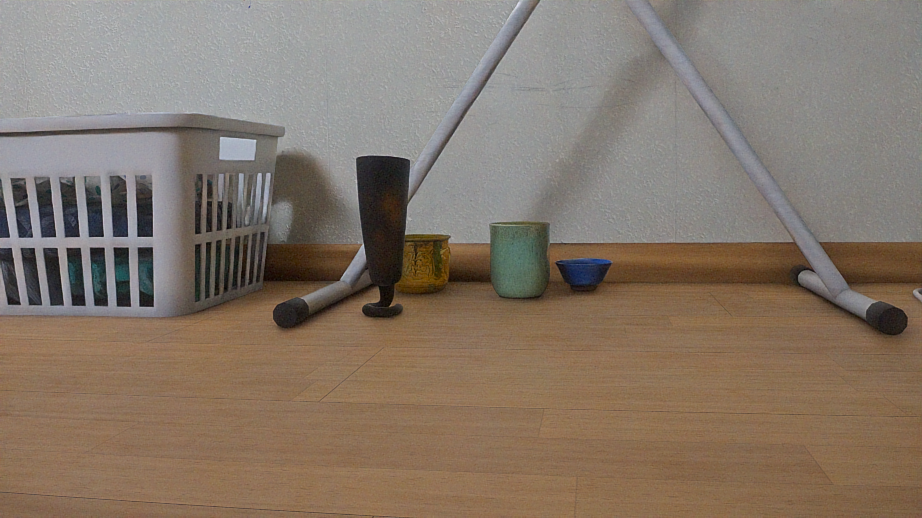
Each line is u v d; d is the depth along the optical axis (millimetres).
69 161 960
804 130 1176
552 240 1251
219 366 720
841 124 1167
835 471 443
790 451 476
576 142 1231
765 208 1196
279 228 1319
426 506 408
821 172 1178
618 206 1230
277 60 1292
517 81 1235
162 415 572
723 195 1204
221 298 1085
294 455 486
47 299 1004
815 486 422
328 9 1271
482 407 581
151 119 923
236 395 623
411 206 1281
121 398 618
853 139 1167
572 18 1213
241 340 835
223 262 1079
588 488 428
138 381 670
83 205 969
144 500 420
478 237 1269
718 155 1199
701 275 1207
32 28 1355
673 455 475
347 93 1279
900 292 1075
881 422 526
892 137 1158
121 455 489
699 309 974
